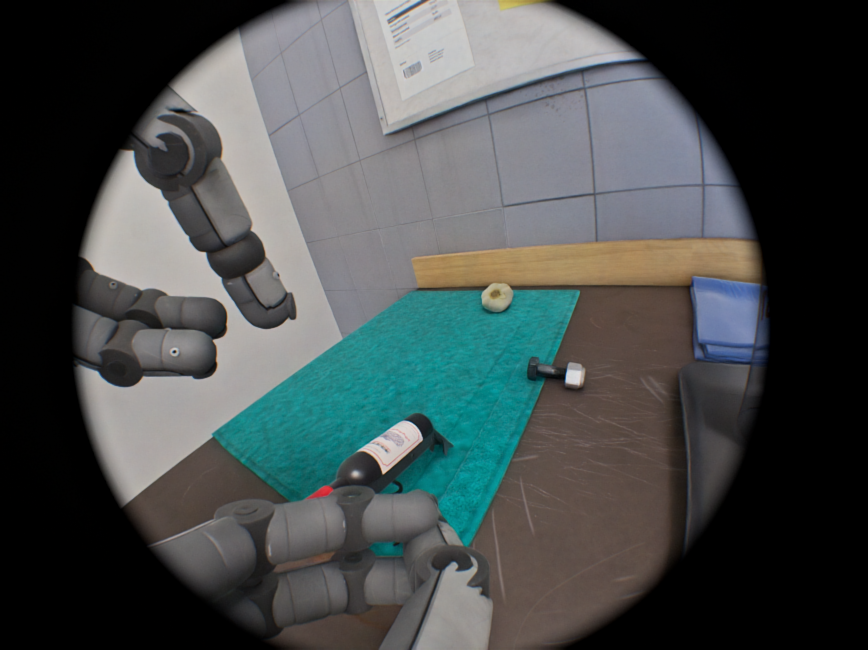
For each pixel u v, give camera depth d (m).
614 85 0.357
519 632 0.136
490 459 0.241
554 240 0.511
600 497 0.192
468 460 0.245
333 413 0.347
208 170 0.074
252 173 0.741
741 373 0.222
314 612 0.080
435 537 0.089
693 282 0.388
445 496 0.221
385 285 0.789
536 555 0.171
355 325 0.948
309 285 0.909
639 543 0.157
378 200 0.673
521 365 0.342
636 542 0.159
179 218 0.077
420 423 0.210
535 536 0.182
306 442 0.312
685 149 0.346
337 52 0.546
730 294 0.337
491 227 0.562
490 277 0.590
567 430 0.251
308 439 0.316
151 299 0.102
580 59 0.349
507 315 0.462
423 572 0.072
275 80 0.660
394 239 0.701
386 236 0.710
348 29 0.509
